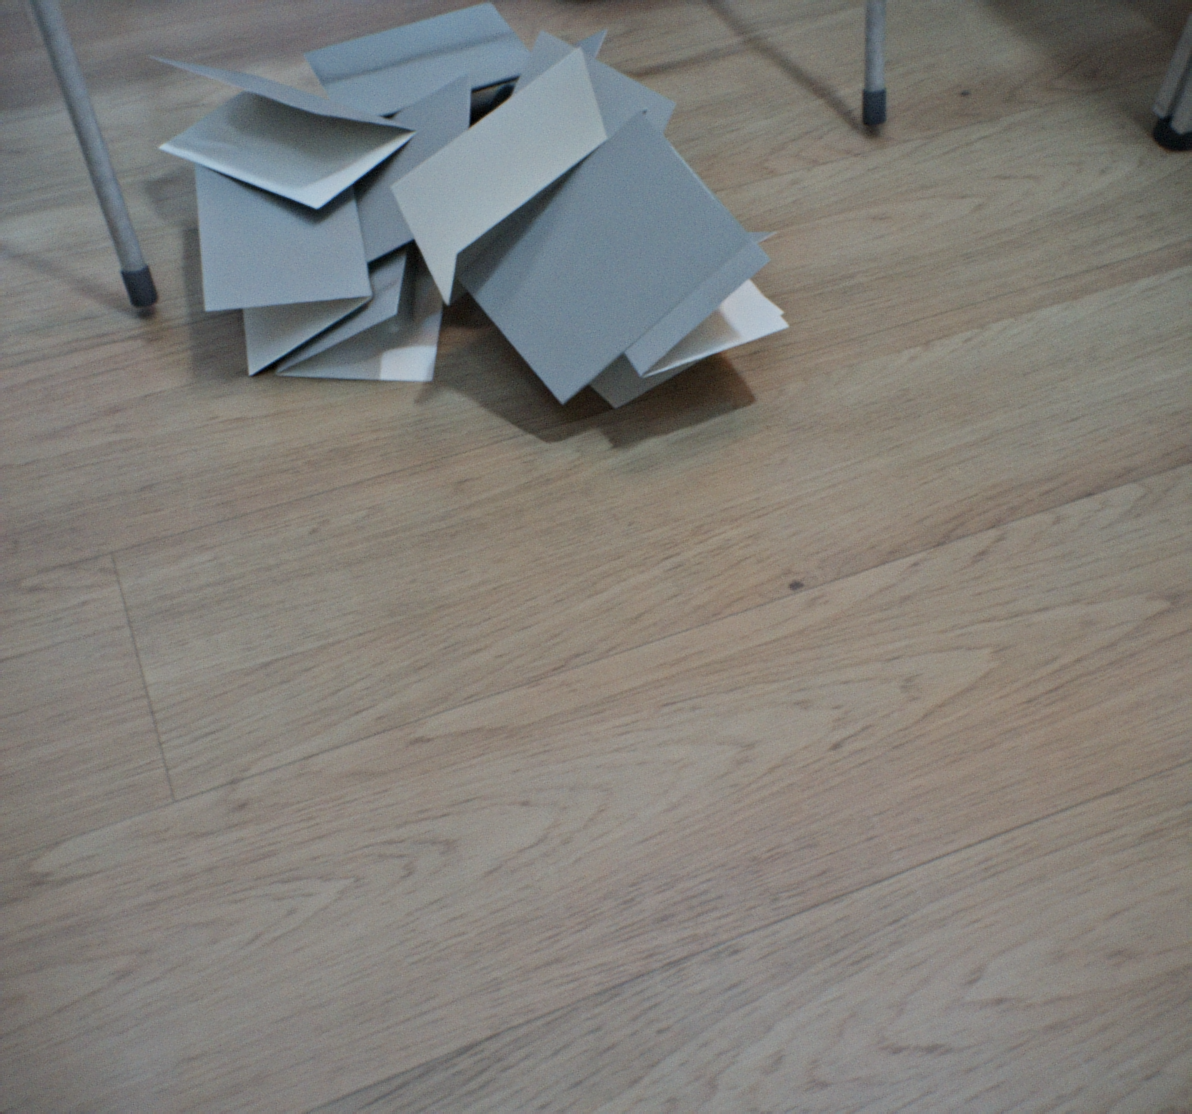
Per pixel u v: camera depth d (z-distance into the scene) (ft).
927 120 3.893
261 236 3.234
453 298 3.198
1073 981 2.411
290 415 3.176
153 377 3.239
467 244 2.881
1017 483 3.093
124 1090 2.272
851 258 3.540
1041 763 2.666
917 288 3.476
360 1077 2.288
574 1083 2.288
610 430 3.168
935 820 2.588
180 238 3.535
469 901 2.473
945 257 3.548
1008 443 3.165
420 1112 2.257
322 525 2.984
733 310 3.099
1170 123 3.785
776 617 2.860
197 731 2.672
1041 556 2.970
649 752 2.662
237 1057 2.305
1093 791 2.632
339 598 2.868
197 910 2.455
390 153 3.420
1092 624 2.865
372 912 2.458
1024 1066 2.322
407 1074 2.292
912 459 3.131
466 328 3.361
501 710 2.712
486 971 2.397
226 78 3.306
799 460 3.123
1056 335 3.381
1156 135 3.831
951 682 2.772
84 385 3.219
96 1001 2.357
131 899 2.466
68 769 2.619
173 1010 2.350
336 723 2.688
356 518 2.997
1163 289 3.485
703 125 3.865
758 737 2.687
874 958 2.426
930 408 3.227
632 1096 2.278
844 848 2.550
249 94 3.584
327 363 3.277
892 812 2.596
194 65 3.404
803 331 3.376
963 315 3.419
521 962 2.408
